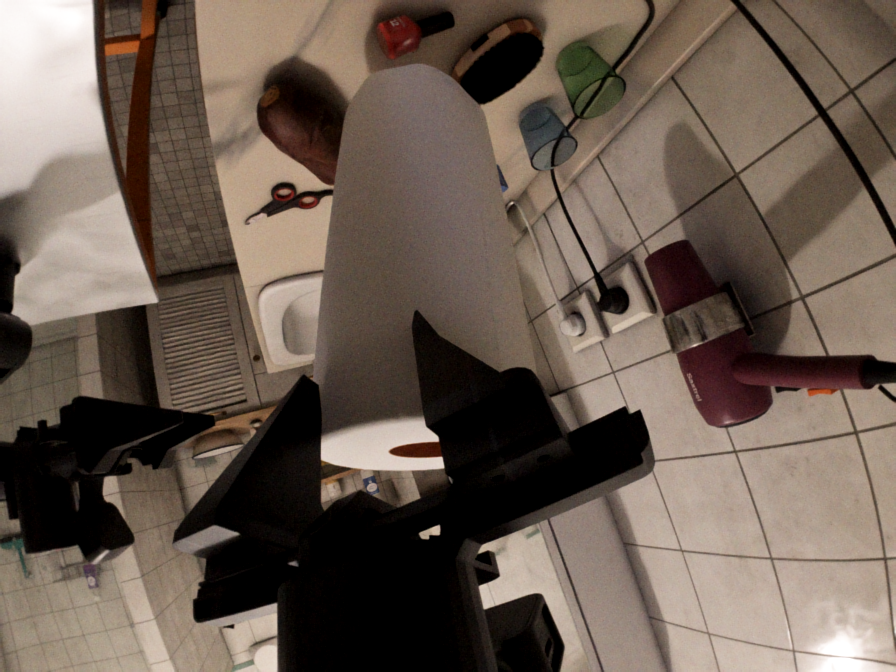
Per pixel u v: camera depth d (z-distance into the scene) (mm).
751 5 311
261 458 139
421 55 364
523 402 95
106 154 303
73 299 471
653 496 604
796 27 281
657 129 463
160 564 1324
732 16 335
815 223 335
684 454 538
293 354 1087
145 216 576
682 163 447
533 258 743
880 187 270
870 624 311
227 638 1738
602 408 669
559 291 701
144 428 283
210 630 1585
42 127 233
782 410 405
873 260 294
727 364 367
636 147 497
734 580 490
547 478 106
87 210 350
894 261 275
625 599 649
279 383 1898
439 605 86
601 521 683
